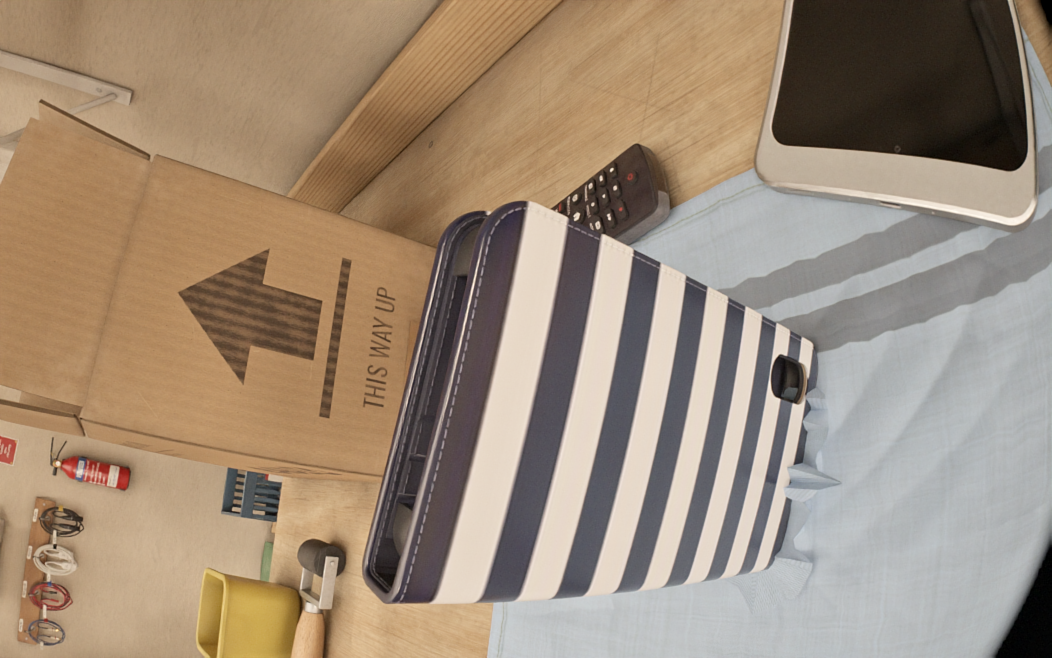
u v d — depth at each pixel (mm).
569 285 119
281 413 345
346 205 738
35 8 483
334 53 534
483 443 109
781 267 201
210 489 2058
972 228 124
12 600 1576
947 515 110
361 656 401
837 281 176
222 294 350
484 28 439
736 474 149
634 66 314
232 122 652
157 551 1889
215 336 340
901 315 148
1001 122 106
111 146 352
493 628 289
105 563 1785
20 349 278
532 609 269
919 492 124
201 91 602
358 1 470
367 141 603
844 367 166
